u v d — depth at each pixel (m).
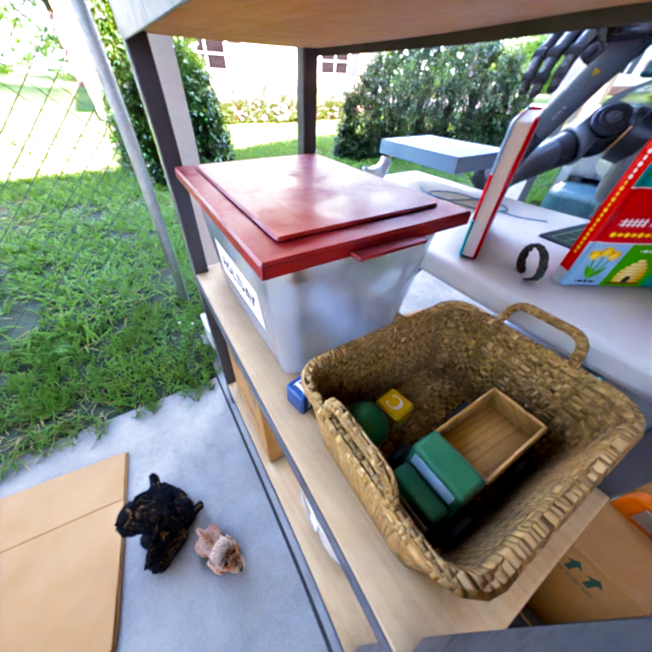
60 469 0.925
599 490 0.367
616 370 0.348
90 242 2.033
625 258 0.411
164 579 0.730
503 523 0.264
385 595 0.287
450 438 0.366
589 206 1.265
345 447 0.268
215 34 0.444
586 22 0.280
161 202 2.770
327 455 0.391
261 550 0.774
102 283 1.668
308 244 0.312
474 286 0.470
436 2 0.232
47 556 0.754
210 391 1.161
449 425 0.352
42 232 2.204
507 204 0.739
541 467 0.348
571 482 0.247
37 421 1.049
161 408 1.096
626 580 0.519
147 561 0.668
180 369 1.188
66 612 0.681
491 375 0.431
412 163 4.309
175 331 1.426
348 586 0.635
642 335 0.361
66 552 0.759
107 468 0.912
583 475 0.251
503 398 0.384
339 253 0.321
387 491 0.214
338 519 0.334
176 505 0.780
